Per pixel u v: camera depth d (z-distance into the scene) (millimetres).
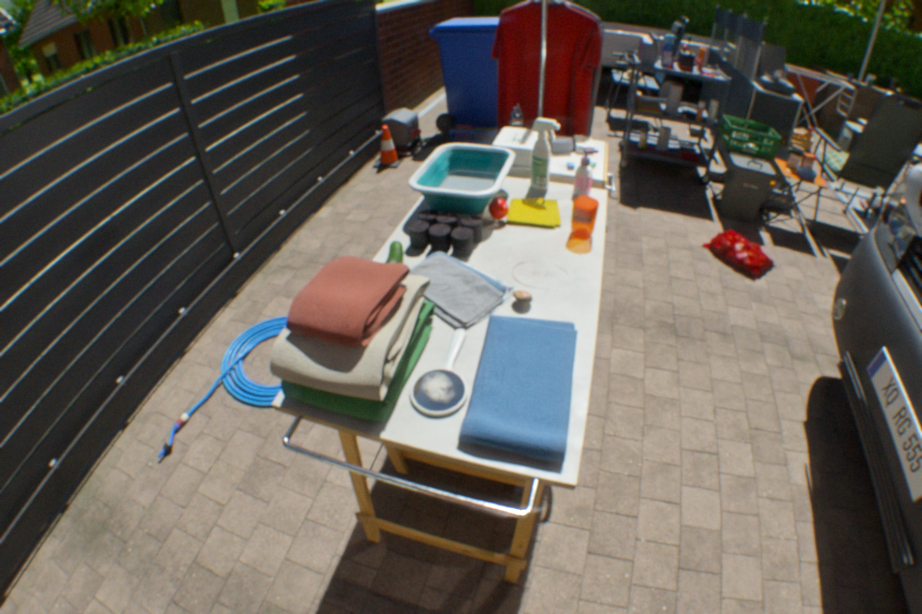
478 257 1211
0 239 1087
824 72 4484
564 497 1497
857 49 4379
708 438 1619
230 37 1901
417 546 1391
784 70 2770
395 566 1341
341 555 1368
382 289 823
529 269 1164
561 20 1610
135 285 1741
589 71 1740
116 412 1694
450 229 1208
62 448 1434
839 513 1298
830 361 1853
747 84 2857
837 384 1745
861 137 2146
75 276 1427
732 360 1908
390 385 864
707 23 5102
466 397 863
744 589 1174
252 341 2101
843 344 1408
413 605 1246
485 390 858
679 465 1547
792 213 2952
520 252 1222
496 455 776
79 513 1410
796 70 3712
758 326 2062
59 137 1221
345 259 905
